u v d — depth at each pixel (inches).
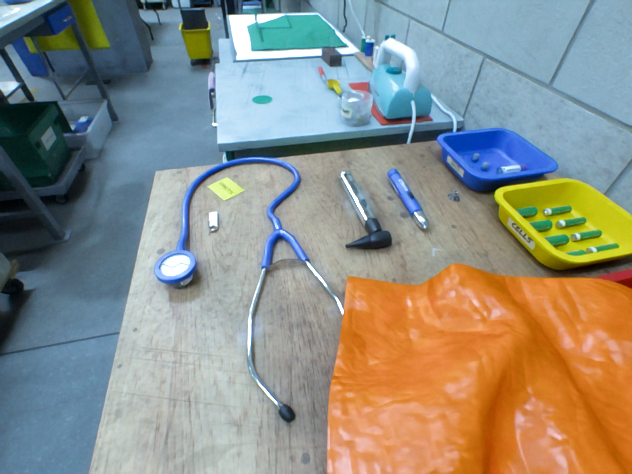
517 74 26.09
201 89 125.28
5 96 102.45
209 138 97.67
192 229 18.07
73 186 79.50
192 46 138.65
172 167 86.12
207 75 136.43
